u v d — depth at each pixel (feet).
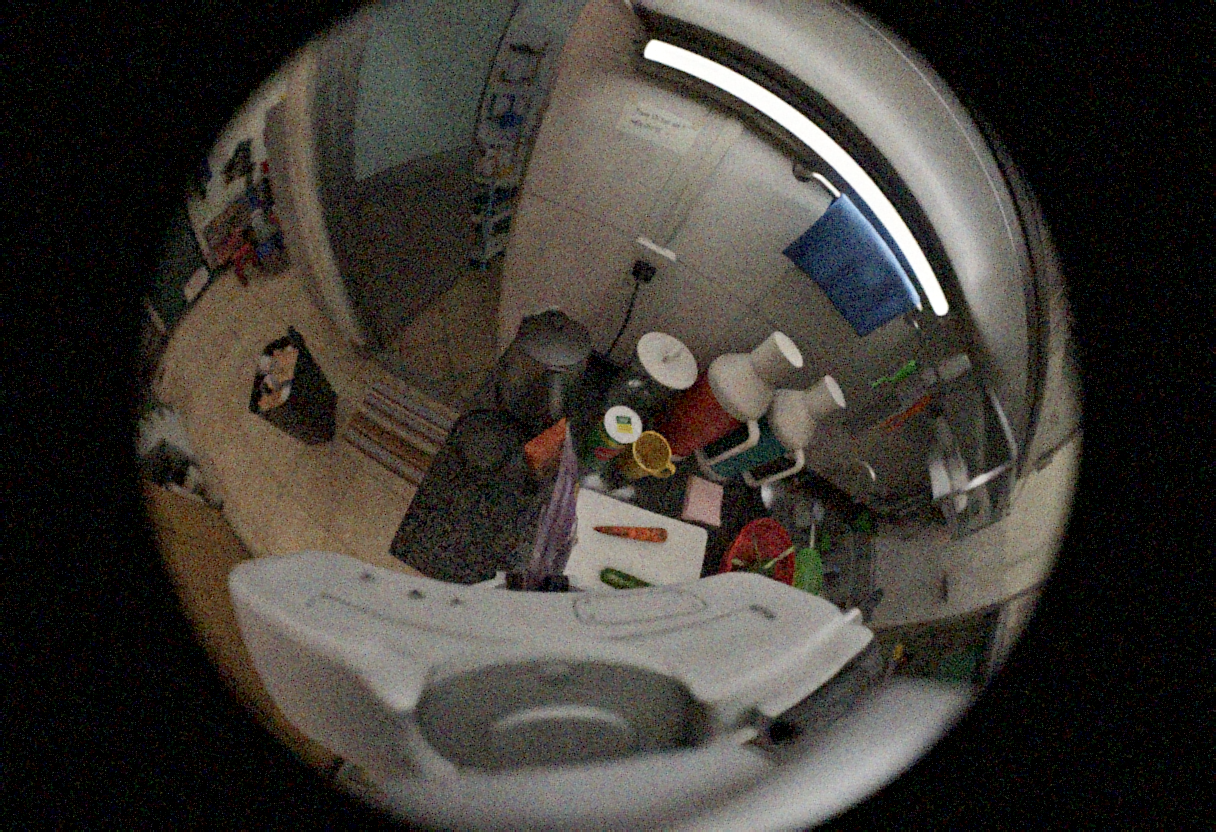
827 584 2.554
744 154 0.795
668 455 1.791
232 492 1.430
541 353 1.306
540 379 1.385
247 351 2.450
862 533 2.646
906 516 2.361
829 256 0.866
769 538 1.971
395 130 1.508
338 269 2.287
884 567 2.448
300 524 2.232
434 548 1.267
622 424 1.461
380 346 4.152
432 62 0.904
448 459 1.553
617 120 0.819
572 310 1.929
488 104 2.395
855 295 0.923
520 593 0.273
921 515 2.214
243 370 2.296
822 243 0.835
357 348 3.768
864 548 2.898
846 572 2.389
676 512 1.957
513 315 2.129
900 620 1.533
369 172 1.693
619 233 1.359
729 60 0.382
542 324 1.385
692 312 1.649
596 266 1.581
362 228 2.231
